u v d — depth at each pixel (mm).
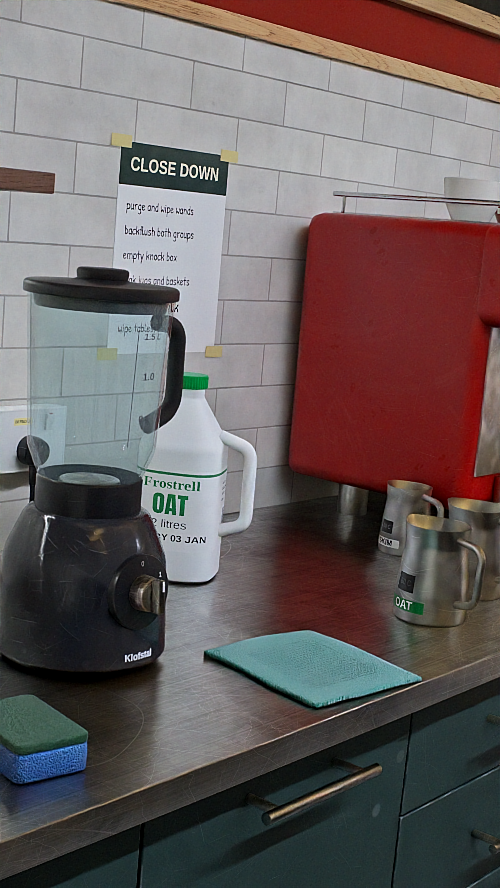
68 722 1004
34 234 1566
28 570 1178
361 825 1300
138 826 1035
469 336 1747
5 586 1205
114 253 1670
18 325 1572
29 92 1522
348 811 1276
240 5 1762
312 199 1962
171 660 1264
